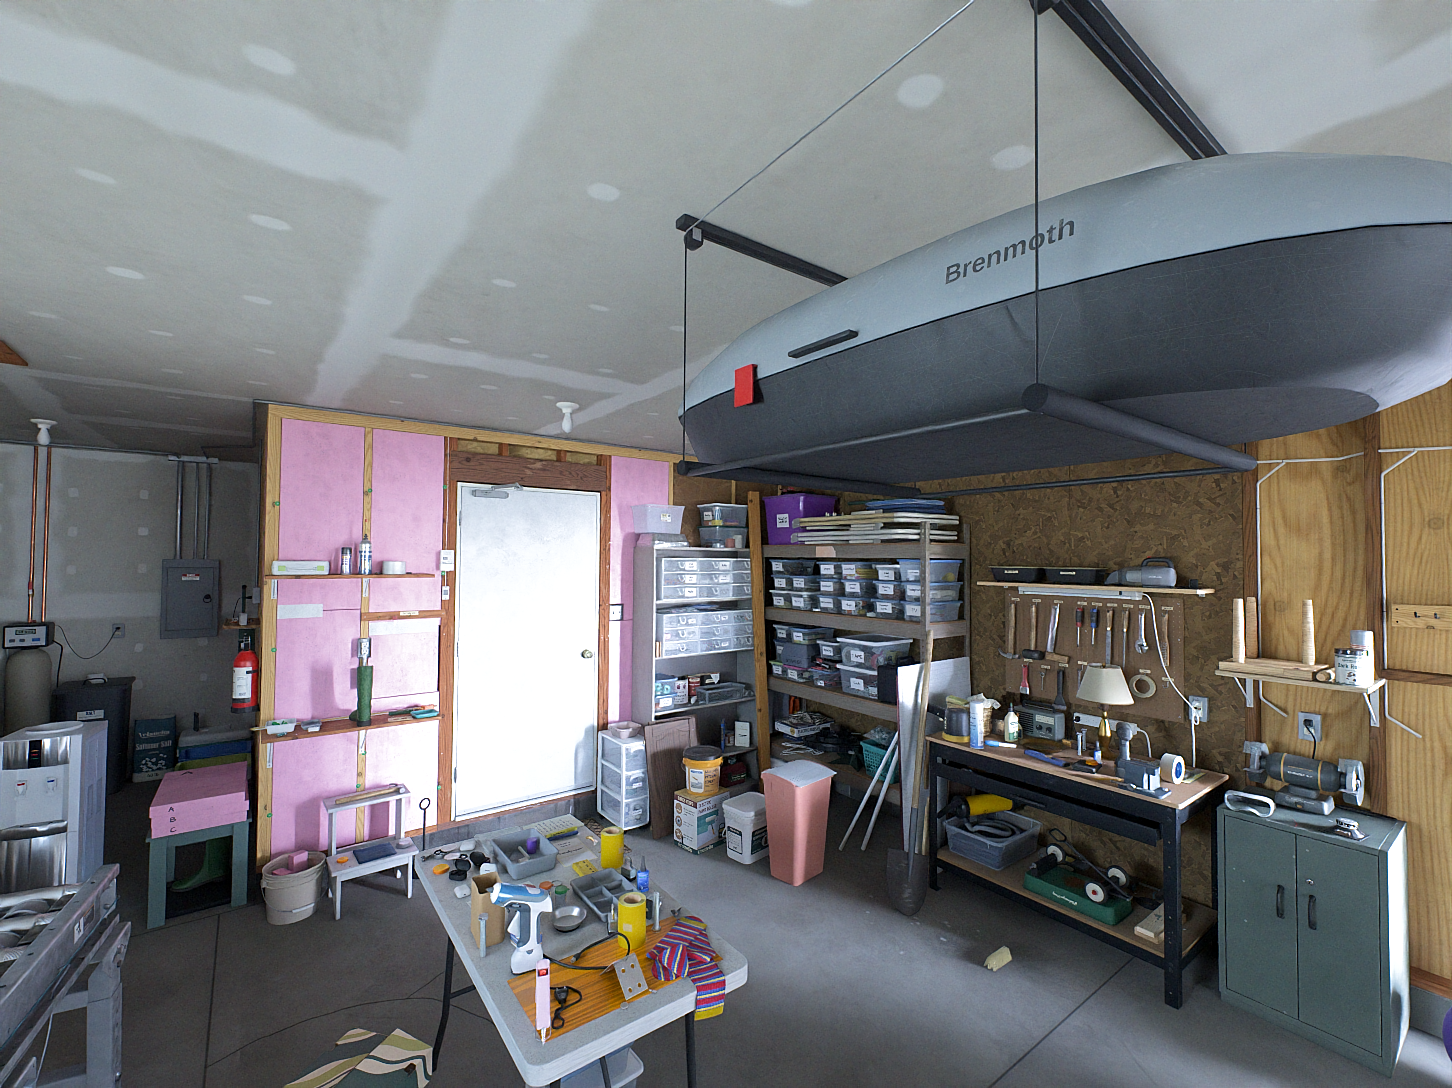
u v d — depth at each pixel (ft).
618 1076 6.822
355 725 11.035
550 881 6.945
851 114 3.775
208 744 16.920
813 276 5.787
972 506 13.356
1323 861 7.834
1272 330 2.540
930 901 11.081
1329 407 3.062
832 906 10.896
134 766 16.469
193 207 4.849
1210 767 9.963
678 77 3.495
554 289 6.286
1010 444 4.114
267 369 9.095
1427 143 3.993
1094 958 9.531
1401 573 8.548
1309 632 8.807
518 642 13.578
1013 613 12.345
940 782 12.306
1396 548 8.590
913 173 4.347
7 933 5.726
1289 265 2.453
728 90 3.589
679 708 14.908
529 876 7.049
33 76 3.525
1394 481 8.619
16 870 9.618
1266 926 8.256
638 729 14.100
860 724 15.664
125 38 3.260
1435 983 8.052
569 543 14.307
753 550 16.022
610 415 11.878
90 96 3.676
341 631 11.628
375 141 4.055
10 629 14.869
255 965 9.210
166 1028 7.974
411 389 10.130
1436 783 8.256
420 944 9.738
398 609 12.200
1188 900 9.962
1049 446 4.175
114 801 15.233
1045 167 4.269
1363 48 3.258
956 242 3.442
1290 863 8.080
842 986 8.862
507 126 3.903
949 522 13.120
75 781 9.965
